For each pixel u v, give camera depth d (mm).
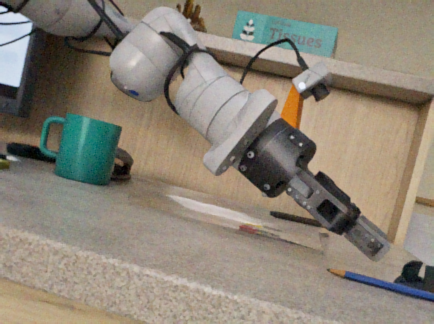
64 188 504
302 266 383
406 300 345
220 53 891
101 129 604
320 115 941
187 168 989
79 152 599
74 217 352
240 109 386
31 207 349
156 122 997
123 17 679
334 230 364
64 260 264
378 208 928
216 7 2967
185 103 443
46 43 1032
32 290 295
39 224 298
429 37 2767
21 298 297
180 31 449
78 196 469
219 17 2966
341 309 271
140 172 1006
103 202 470
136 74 453
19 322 297
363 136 929
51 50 1031
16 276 269
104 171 624
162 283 255
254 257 370
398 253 695
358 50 2835
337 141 937
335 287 330
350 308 278
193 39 450
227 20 2958
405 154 917
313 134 945
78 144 598
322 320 243
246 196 970
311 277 345
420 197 2733
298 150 410
